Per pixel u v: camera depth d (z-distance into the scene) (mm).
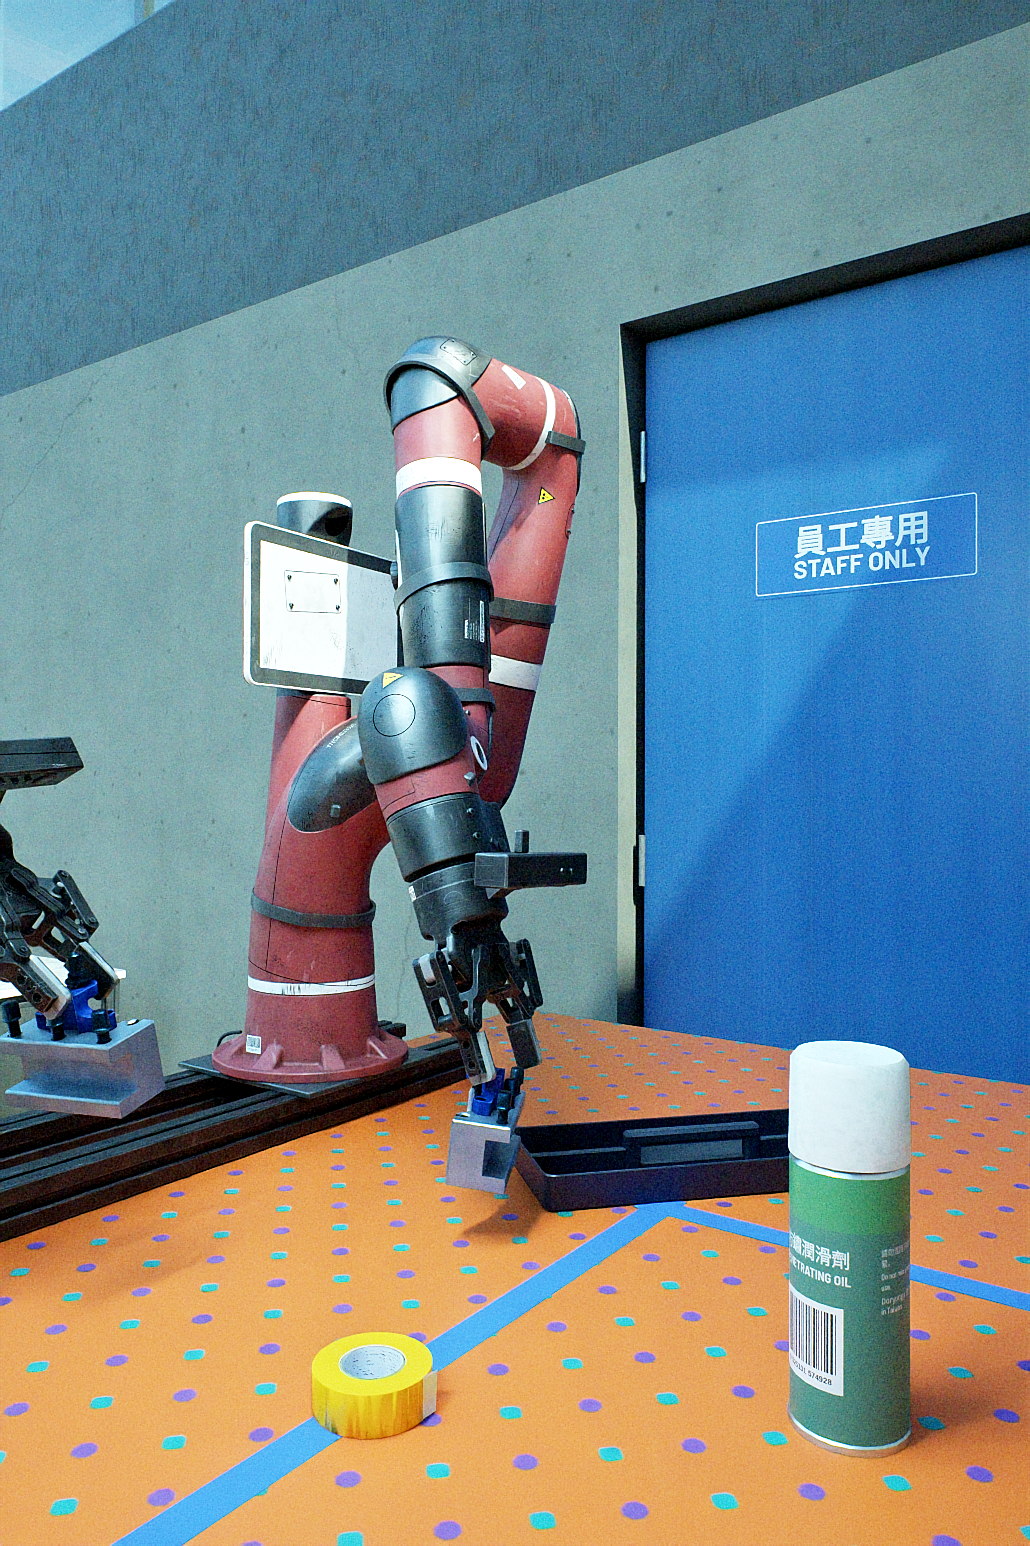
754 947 2041
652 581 2172
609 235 2163
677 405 2145
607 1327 700
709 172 2040
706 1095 1222
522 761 2270
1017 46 1735
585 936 2177
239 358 2789
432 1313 718
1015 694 1786
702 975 2101
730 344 2082
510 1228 855
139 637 3014
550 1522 515
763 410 2042
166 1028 2928
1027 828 1773
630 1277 771
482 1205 901
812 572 1984
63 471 3232
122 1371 646
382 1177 964
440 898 878
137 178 3042
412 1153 1027
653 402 2176
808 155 1930
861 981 1925
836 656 1957
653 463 2174
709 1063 1362
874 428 1923
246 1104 1047
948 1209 897
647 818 2173
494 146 2329
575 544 2201
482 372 1136
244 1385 631
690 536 2126
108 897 3082
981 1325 705
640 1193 902
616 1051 1421
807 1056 591
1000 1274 778
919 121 1821
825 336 1975
